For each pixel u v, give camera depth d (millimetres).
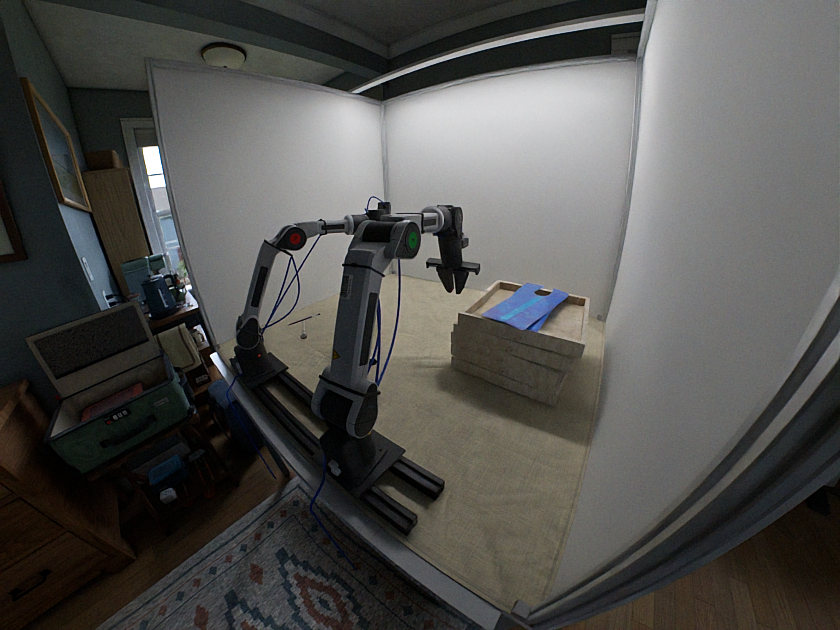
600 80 655
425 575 287
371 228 410
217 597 648
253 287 594
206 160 686
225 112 678
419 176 1256
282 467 1180
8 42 350
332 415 372
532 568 280
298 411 594
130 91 1320
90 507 630
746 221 109
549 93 772
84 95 1094
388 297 1254
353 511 380
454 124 1042
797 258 68
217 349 848
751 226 103
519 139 914
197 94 588
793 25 58
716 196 150
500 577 275
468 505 385
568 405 578
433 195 1253
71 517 516
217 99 641
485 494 401
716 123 147
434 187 1232
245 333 597
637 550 108
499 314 622
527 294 741
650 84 441
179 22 723
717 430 101
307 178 1022
